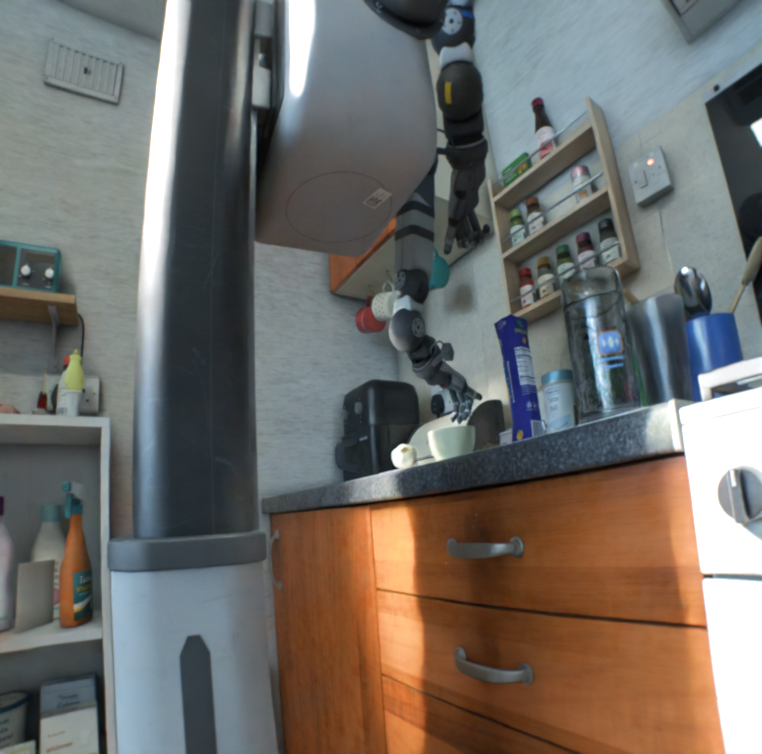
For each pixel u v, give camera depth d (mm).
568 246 1077
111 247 1237
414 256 816
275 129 398
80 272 1175
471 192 659
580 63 1072
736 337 668
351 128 378
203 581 256
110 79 1296
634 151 944
